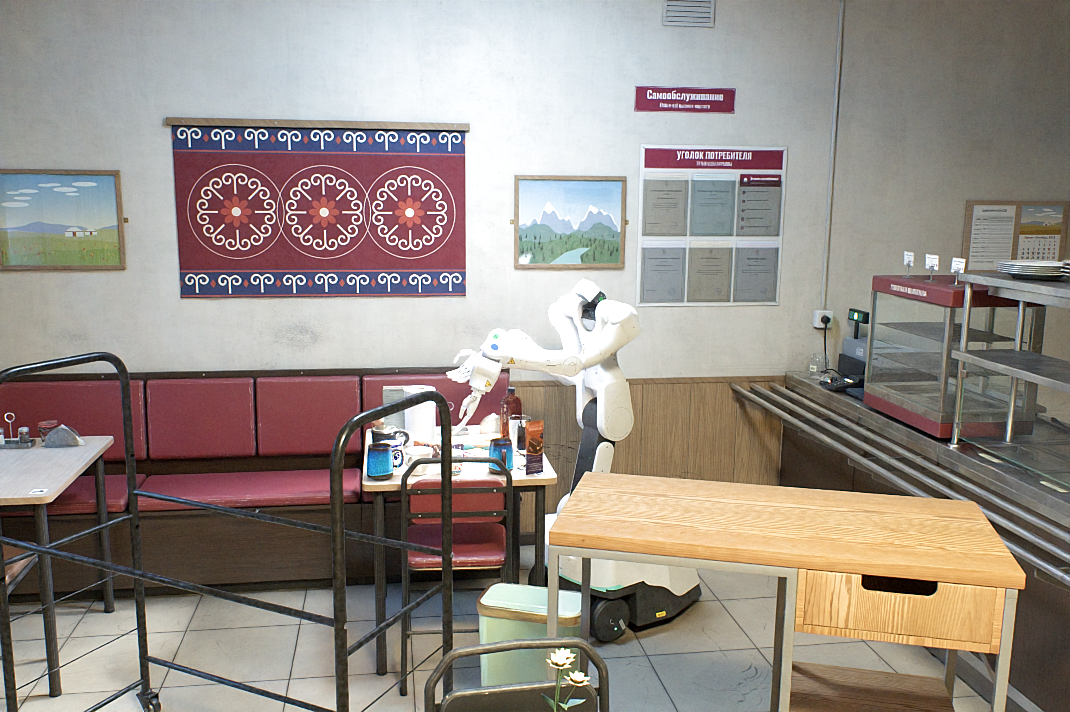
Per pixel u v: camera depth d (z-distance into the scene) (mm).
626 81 4508
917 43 4689
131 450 3094
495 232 4541
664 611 3898
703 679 3538
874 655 3734
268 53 4247
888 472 3333
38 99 4140
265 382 4429
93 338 4350
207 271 4365
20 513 3958
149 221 4297
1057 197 4949
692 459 4895
